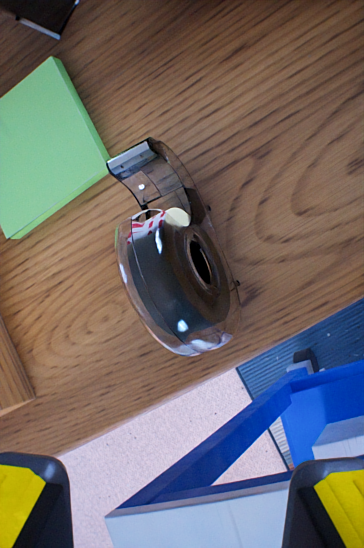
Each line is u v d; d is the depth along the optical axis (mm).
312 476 92
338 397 816
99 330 351
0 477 88
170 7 323
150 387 340
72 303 357
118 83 338
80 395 359
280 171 304
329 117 293
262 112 306
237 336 318
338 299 296
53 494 88
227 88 313
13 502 83
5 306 378
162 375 336
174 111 326
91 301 352
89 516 1260
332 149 293
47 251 363
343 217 293
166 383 336
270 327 310
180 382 332
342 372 828
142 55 331
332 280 297
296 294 304
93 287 351
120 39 336
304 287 302
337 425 794
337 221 294
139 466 1204
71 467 1271
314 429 831
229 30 310
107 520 447
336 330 1031
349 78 287
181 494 457
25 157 354
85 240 352
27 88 352
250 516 401
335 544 77
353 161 289
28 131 353
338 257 295
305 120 297
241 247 315
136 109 335
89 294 352
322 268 298
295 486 93
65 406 363
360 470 92
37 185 351
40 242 364
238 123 312
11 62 368
